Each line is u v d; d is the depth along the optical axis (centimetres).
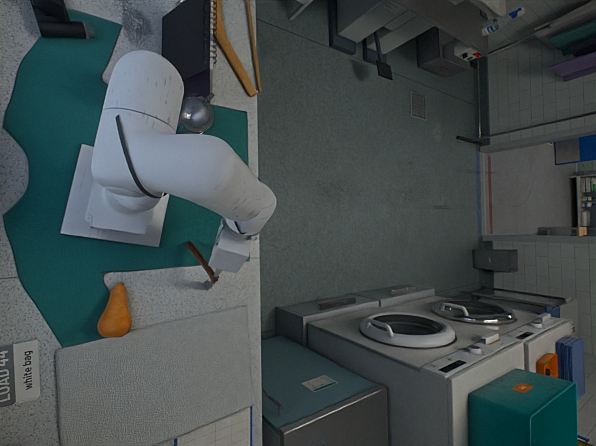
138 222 70.8
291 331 190.4
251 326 96.0
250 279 96.1
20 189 66.7
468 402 116.2
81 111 72.8
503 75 340.8
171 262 83.2
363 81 256.3
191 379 85.3
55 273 69.5
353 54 247.2
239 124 94.8
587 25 249.6
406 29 229.3
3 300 64.8
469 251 343.3
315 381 136.9
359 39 240.8
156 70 35.3
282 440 102.4
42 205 68.4
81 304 72.0
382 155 267.2
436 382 116.2
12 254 65.8
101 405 73.7
